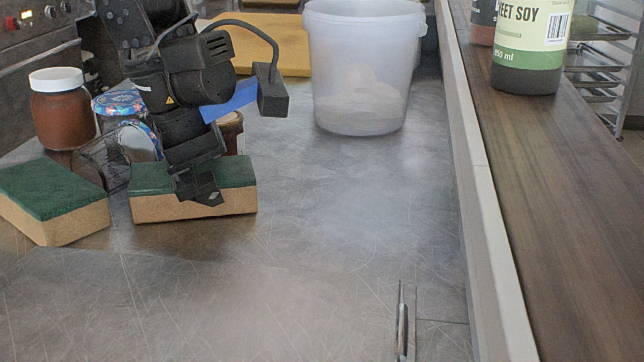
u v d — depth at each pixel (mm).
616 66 2804
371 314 469
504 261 346
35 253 546
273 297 488
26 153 882
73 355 427
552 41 596
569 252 354
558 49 604
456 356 500
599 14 3223
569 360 272
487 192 426
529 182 439
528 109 587
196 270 522
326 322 460
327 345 437
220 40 610
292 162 857
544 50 599
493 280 333
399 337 438
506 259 348
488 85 660
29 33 2425
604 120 3007
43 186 680
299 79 1237
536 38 595
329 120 988
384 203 745
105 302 482
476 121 559
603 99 2879
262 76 681
